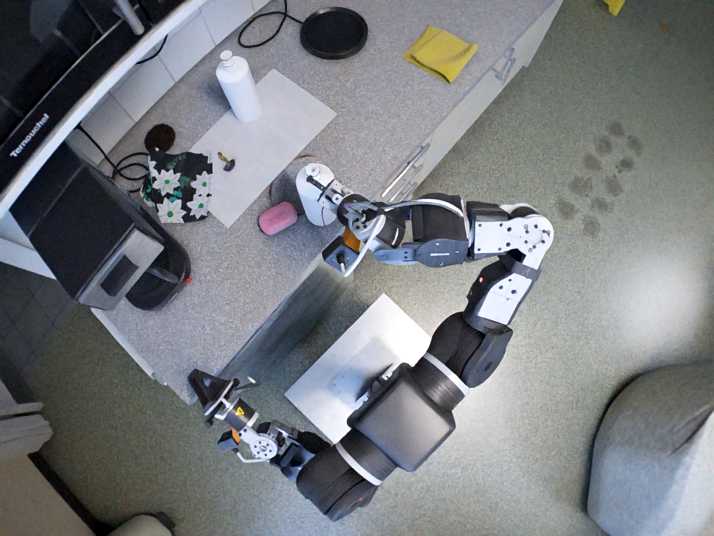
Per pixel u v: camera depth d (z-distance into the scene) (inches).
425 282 76.27
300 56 45.01
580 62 86.38
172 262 38.68
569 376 72.72
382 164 42.36
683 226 78.58
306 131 43.00
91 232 27.37
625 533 50.74
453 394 26.64
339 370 55.19
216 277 40.12
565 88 84.73
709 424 42.31
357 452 25.81
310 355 73.75
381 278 76.42
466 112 62.93
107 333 74.19
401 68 44.67
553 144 81.85
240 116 42.09
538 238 24.50
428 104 43.76
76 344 73.65
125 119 41.64
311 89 44.11
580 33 88.29
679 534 43.69
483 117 82.86
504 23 46.29
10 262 38.25
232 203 41.48
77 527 61.37
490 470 69.50
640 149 82.08
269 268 40.30
